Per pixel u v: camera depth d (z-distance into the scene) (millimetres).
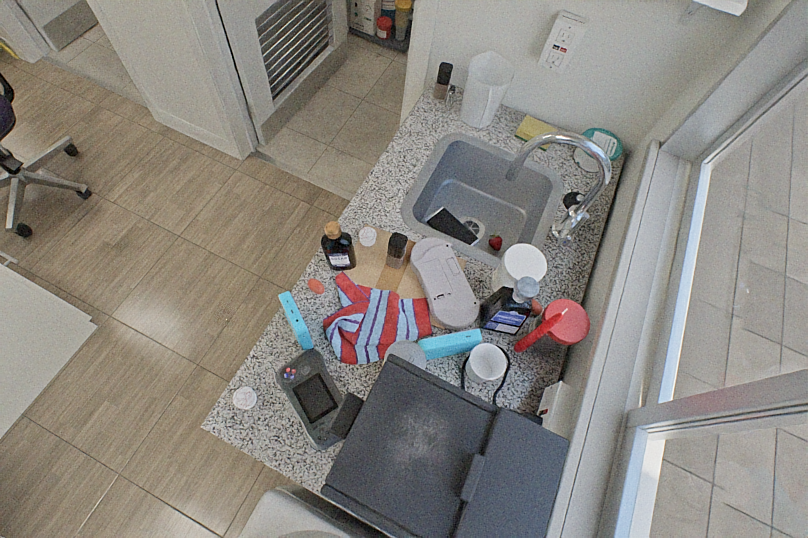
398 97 2428
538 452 478
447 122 1135
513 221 1182
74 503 1453
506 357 852
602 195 1061
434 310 857
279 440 760
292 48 2010
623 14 888
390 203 1006
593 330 823
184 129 2174
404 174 1047
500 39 1050
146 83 1988
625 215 952
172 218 1974
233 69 1788
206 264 1883
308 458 751
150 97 2077
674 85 954
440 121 1135
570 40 935
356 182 2140
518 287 729
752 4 782
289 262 1916
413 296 899
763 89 755
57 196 1984
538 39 1008
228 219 1993
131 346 1701
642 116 1045
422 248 924
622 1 870
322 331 855
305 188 2102
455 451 484
